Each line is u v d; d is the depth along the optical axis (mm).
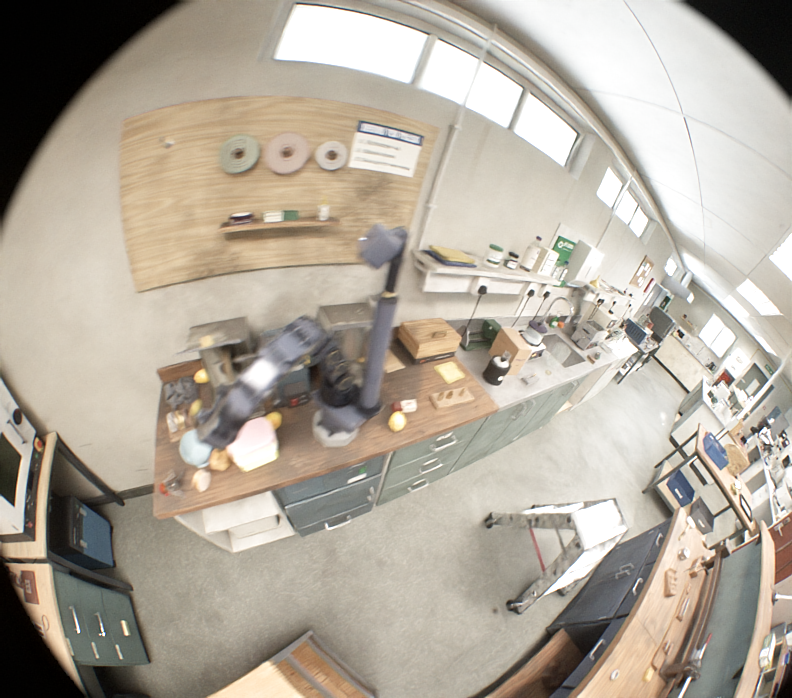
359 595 1210
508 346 1419
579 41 291
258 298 876
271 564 1168
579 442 2619
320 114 499
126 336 584
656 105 420
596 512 1141
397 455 1113
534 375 1512
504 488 1993
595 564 1228
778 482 2066
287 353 407
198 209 508
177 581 836
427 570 1420
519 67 567
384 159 719
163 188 383
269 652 805
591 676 522
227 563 1062
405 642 1072
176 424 677
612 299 2287
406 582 1336
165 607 685
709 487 2762
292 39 273
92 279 366
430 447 1245
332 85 444
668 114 424
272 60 306
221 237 621
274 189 616
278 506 937
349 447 905
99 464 714
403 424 991
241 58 223
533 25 295
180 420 712
